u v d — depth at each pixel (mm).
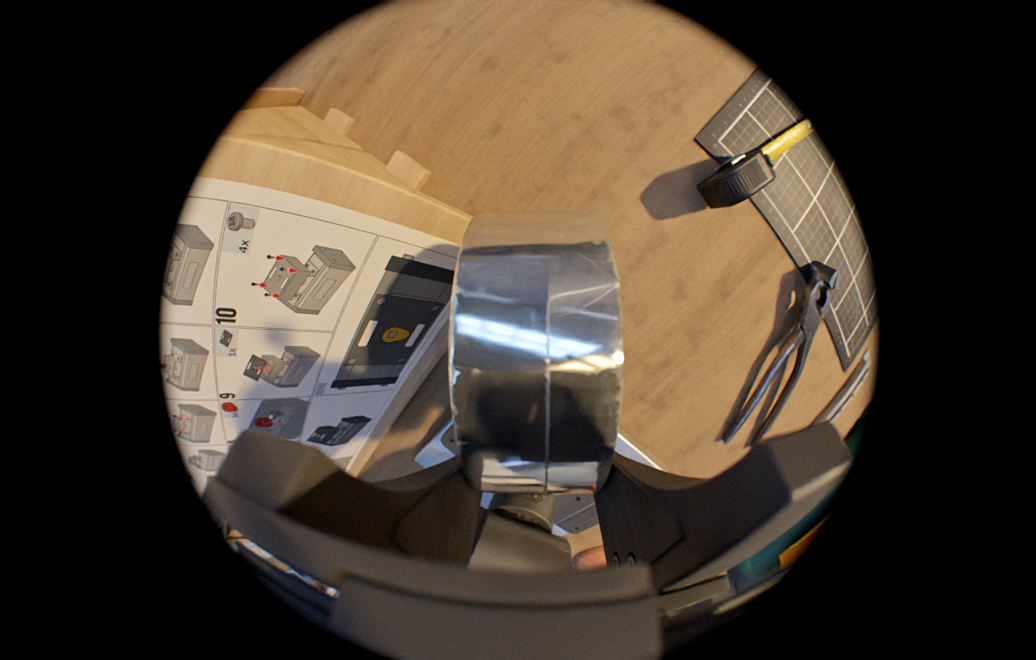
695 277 211
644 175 195
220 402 145
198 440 141
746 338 215
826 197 145
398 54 190
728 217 188
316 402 224
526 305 82
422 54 188
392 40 183
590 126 191
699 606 1032
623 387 256
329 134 202
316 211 117
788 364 209
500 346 81
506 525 184
